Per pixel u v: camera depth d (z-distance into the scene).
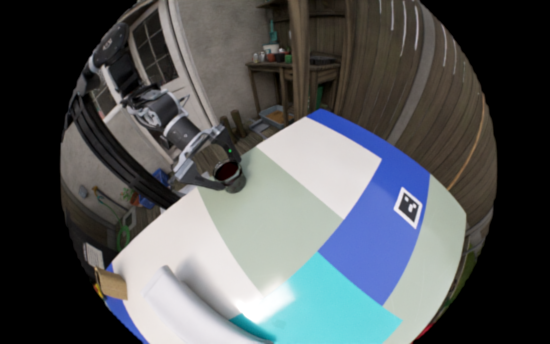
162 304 0.087
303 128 0.409
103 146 0.141
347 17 0.488
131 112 0.128
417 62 0.400
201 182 0.207
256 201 0.268
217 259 0.198
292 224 0.232
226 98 1.386
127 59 0.100
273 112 1.853
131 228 0.877
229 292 0.160
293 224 0.232
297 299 0.149
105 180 0.664
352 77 0.923
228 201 0.273
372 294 0.128
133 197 1.007
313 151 0.341
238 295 0.157
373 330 0.076
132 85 0.170
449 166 0.532
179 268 0.180
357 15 0.460
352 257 0.179
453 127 0.390
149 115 0.155
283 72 0.964
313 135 0.383
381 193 0.244
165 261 0.185
